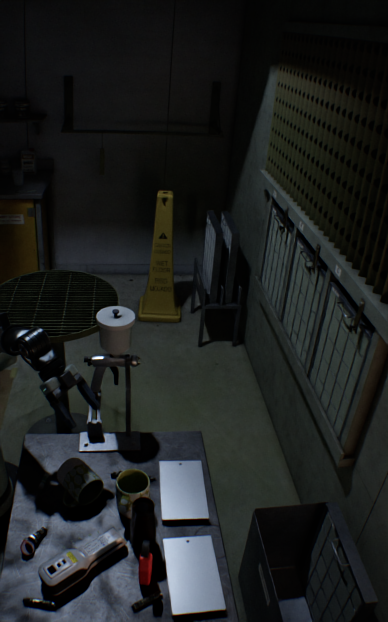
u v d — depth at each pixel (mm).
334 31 1843
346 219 1885
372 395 1686
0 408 2766
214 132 3791
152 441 1504
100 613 1026
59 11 3211
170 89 3592
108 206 3985
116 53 3412
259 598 1671
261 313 3081
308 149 2225
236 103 3697
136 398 2950
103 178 3865
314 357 2112
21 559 1120
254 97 3190
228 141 3847
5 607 1009
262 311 3059
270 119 2854
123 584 1094
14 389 2919
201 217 4136
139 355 3318
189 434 1542
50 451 1431
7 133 3585
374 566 1621
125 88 3546
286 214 2401
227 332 3637
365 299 1631
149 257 4256
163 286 3612
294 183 2424
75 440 1479
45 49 3327
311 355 2137
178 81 3570
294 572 2004
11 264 3479
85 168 3806
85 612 1024
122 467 1406
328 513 1715
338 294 1873
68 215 3976
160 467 1395
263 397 3029
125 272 4292
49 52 3342
